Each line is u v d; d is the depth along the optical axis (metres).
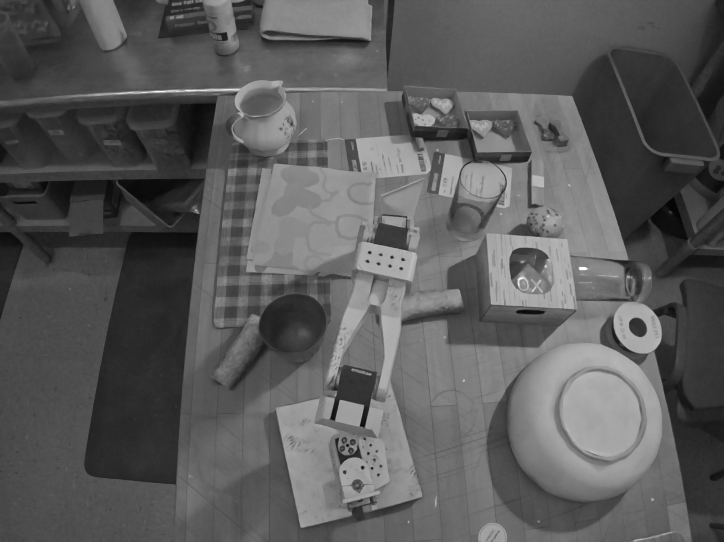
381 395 0.397
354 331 0.421
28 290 1.701
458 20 1.458
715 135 1.499
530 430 0.590
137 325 1.639
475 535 0.584
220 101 0.896
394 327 0.419
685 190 1.683
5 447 1.442
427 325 0.710
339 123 0.876
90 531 1.348
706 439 1.515
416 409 0.656
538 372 0.623
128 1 1.070
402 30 1.500
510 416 0.632
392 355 0.409
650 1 1.329
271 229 0.764
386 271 0.429
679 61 1.526
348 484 0.526
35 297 1.689
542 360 0.637
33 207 1.441
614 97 1.435
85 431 1.487
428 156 0.848
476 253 0.761
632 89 1.599
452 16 1.446
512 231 0.785
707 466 1.472
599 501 0.601
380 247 0.439
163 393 1.539
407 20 1.465
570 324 0.716
